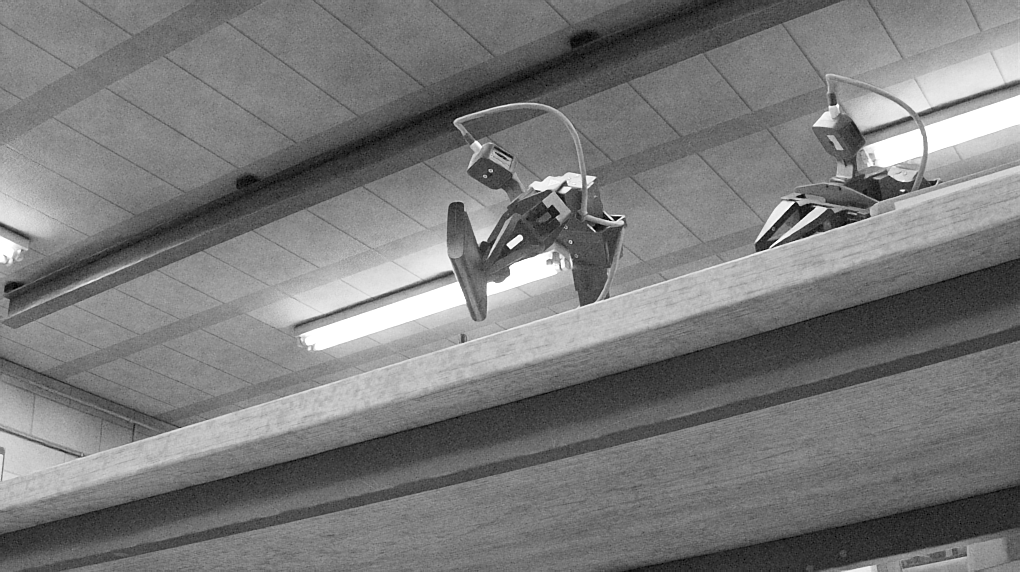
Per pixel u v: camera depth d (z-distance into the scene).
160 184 4.072
